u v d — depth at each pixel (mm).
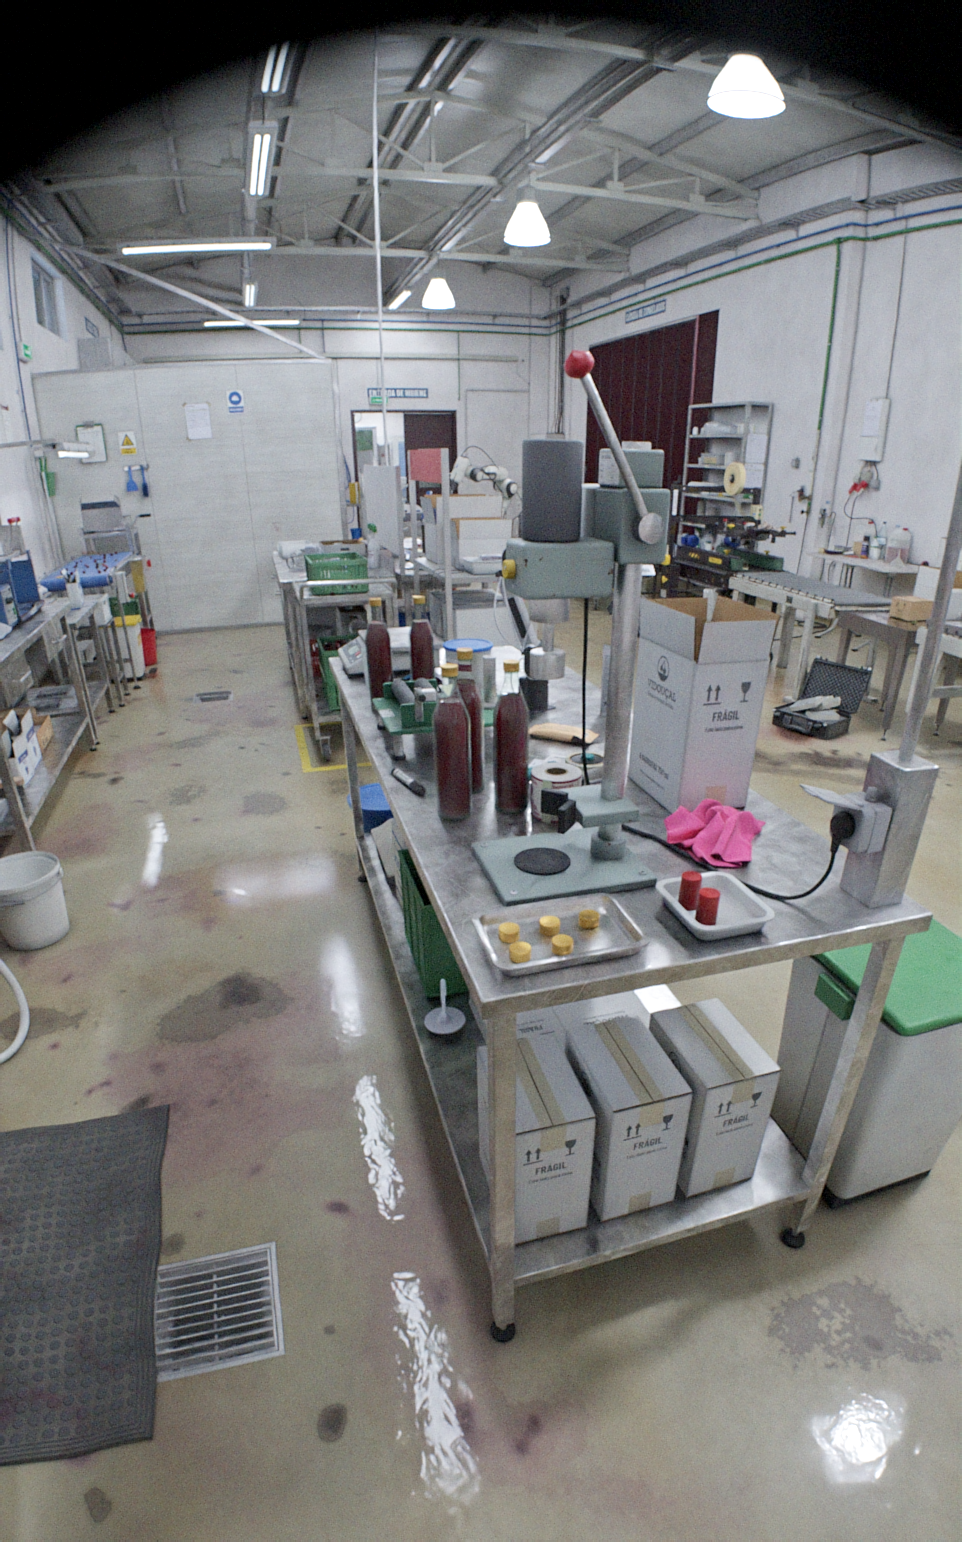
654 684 1544
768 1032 2325
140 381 6235
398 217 10398
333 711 4301
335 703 4292
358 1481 1262
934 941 1690
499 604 4228
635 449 1009
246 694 5470
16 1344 1431
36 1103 2023
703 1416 1367
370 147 7713
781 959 1167
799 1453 1300
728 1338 1502
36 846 3372
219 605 7388
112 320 9993
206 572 7204
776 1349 1478
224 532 7080
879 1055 1522
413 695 1850
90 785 3994
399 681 1946
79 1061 2175
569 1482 1268
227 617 7466
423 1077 2147
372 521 5509
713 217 8183
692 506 9952
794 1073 1839
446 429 13698
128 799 3827
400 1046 2257
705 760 1494
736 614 1516
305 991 2481
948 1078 1602
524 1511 1226
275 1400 1381
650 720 1585
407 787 1667
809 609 5033
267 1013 2382
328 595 4005
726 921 1199
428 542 4436
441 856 1387
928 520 6531
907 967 1603
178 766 4225
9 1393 1342
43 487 6208
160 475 6665
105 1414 1328
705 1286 1605
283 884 3085
